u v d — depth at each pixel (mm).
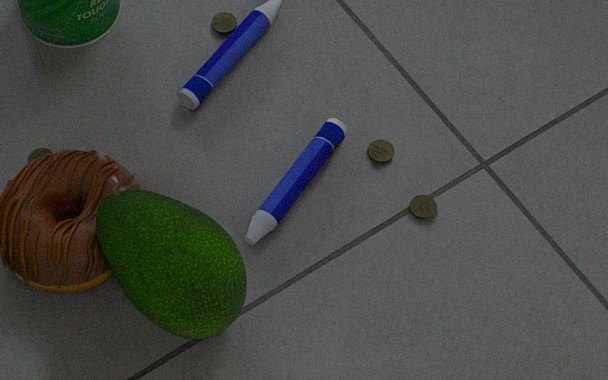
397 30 1091
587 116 1074
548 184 1049
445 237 1025
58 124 1036
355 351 986
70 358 968
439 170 1046
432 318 1000
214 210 1019
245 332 985
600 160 1060
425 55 1084
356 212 1027
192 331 943
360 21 1091
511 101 1074
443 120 1063
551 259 1025
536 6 1110
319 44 1080
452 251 1021
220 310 938
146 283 928
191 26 1078
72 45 1060
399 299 1004
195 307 931
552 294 1015
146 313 943
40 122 1036
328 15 1091
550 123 1069
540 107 1074
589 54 1096
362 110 1060
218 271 931
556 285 1018
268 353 980
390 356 987
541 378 989
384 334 993
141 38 1070
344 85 1068
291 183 1012
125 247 928
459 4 1104
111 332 977
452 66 1082
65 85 1049
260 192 1027
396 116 1061
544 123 1069
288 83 1065
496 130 1063
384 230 1024
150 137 1038
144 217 929
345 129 1037
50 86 1048
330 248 1015
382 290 1005
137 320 982
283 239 1015
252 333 985
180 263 923
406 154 1049
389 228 1024
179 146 1037
